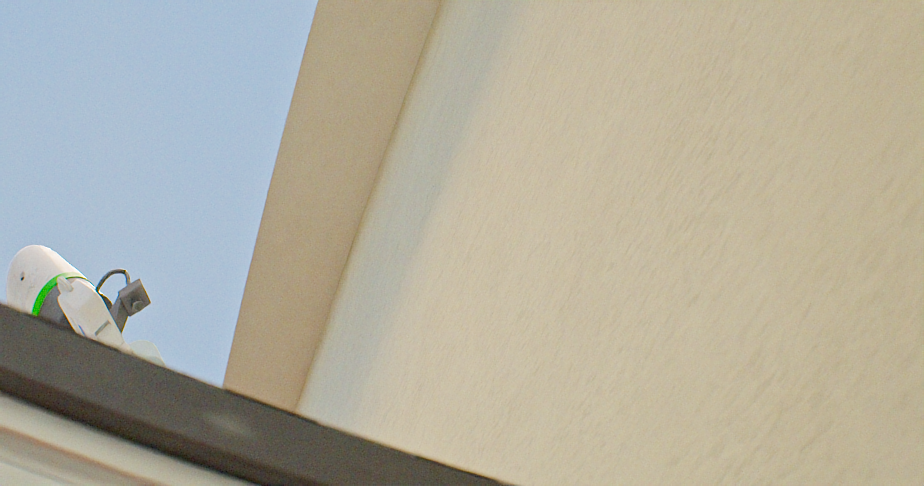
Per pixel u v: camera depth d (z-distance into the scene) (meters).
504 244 1.006
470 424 0.934
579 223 0.767
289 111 2.799
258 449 0.234
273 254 3.229
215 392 0.240
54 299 0.854
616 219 0.681
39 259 0.908
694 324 0.508
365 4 2.542
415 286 1.537
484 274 1.060
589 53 0.878
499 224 1.056
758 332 0.435
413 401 1.272
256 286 3.344
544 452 0.694
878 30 0.392
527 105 1.083
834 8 0.438
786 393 0.395
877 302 0.346
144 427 0.220
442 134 1.724
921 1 0.363
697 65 0.603
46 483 0.200
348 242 3.185
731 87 0.541
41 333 0.221
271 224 3.128
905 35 0.370
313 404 2.961
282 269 3.281
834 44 0.430
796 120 0.451
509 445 0.785
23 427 0.208
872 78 0.389
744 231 0.478
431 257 1.459
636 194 0.654
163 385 0.232
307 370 3.684
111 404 0.218
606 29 0.842
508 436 0.795
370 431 1.587
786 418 0.389
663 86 0.657
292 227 3.138
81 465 0.213
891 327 0.333
